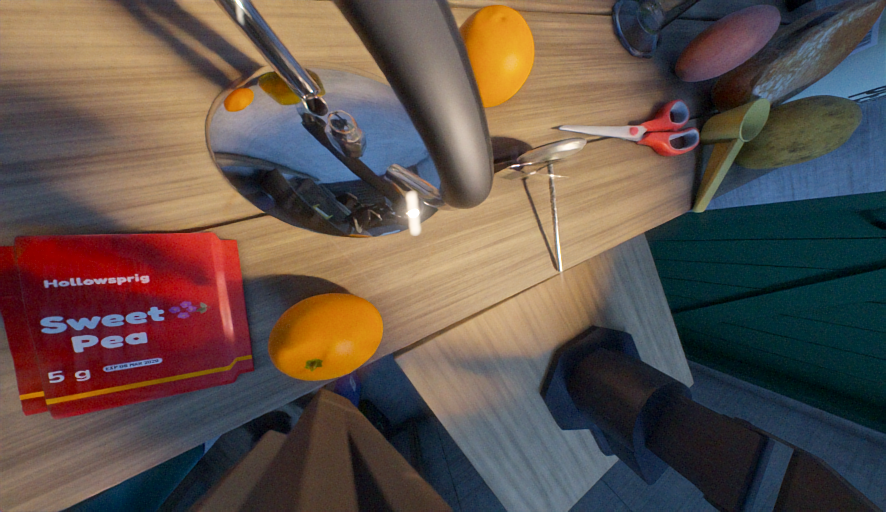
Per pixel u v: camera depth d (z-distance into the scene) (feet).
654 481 0.903
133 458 0.311
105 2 0.283
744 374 2.358
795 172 1.452
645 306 1.117
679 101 0.679
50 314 0.268
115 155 0.292
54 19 0.269
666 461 0.657
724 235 2.068
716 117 0.736
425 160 0.399
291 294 0.369
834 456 1.771
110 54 0.287
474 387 0.778
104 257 0.282
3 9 0.256
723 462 0.586
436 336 0.722
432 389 0.721
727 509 0.540
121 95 0.292
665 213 0.741
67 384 0.275
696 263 2.375
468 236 0.482
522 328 0.842
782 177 1.505
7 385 0.268
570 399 0.912
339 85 0.344
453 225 0.468
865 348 1.710
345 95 0.343
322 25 0.368
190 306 0.313
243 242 0.343
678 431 0.678
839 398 1.932
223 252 0.329
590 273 0.962
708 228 2.140
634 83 0.657
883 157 1.197
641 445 0.700
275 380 0.367
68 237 0.272
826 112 0.661
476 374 0.779
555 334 0.905
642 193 0.692
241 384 0.351
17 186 0.265
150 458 0.317
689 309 2.670
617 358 0.877
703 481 0.589
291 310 0.278
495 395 0.812
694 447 0.636
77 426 0.290
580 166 0.592
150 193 0.306
